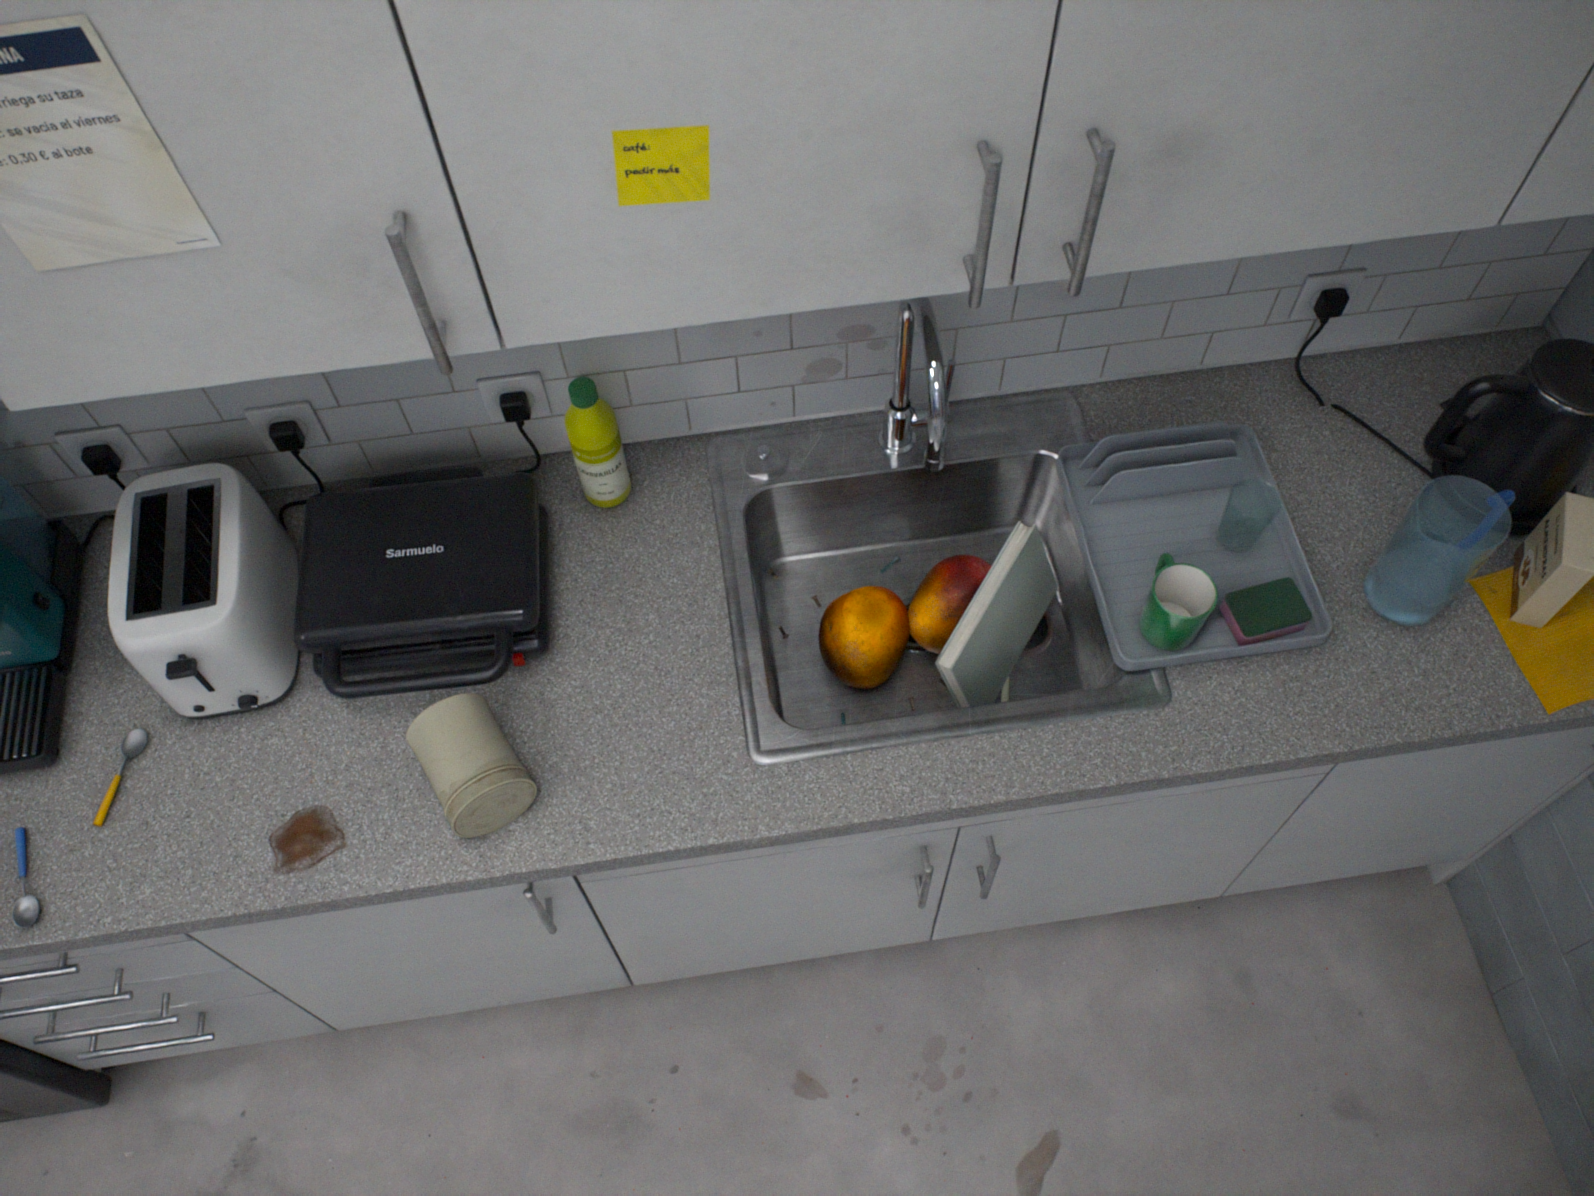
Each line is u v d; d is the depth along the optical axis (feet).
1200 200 3.796
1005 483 6.108
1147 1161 7.157
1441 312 6.088
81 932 4.911
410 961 6.204
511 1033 7.563
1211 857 6.672
